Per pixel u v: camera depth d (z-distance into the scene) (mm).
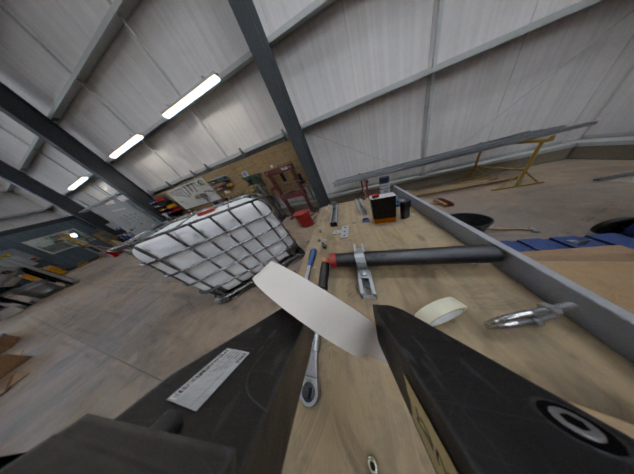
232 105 2564
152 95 2666
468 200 1918
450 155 1931
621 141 1722
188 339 1210
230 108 2602
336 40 1864
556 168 2014
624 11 1436
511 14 1545
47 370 1345
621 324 190
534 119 2062
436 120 2247
